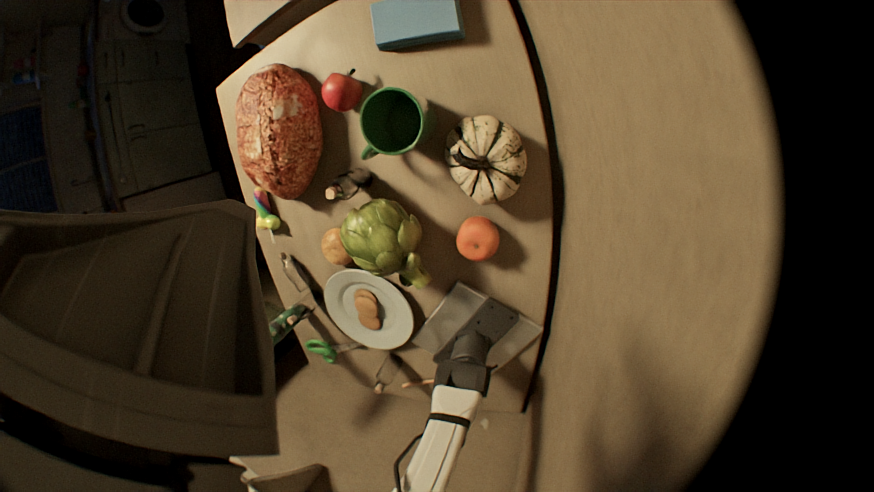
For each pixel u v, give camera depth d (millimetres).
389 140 341
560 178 265
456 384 272
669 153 51
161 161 1482
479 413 452
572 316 211
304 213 521
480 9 238
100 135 1104
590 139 147
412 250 334
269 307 979
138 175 1340
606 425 71
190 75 1657
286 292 655
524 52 231
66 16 922
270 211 562
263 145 399
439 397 253
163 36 1463
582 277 190
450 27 247
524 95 251
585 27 95
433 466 163
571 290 226
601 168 135
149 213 60
